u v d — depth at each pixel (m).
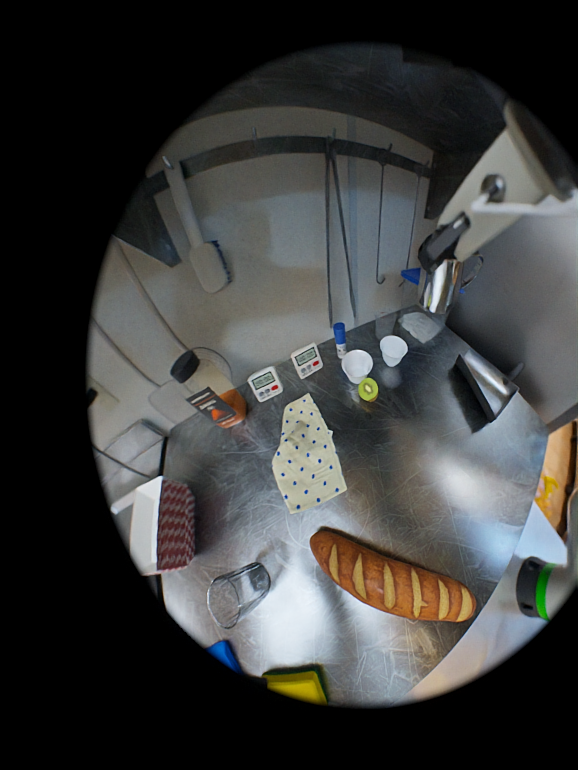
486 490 0.250
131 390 0.179
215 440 0.305
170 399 0.260
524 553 0.213
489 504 0.233
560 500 0.691
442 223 0.110
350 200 0.303
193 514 0.192
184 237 0.155
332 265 0.397
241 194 0.181
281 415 0.363
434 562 0.188
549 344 0.312
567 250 0.183
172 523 0.131
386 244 0.445
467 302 0.551
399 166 0.285
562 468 0.848
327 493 0.265
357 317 0.573
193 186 0.119
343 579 0.155
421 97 0.105
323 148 0.196
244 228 0.222
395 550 0.207
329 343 0.527
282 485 0.259
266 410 0.369
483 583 0.149
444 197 0.360
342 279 0.443
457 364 0.447
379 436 0.338
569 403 0.280
